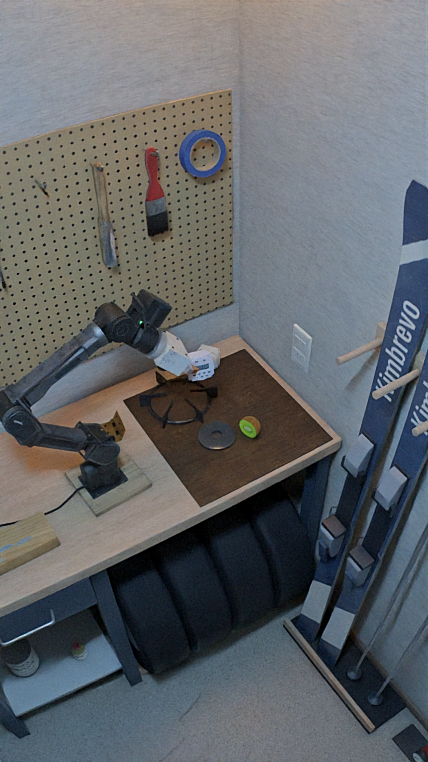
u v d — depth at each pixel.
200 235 1.673
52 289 1.525
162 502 1.544
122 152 1.403
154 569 1.765
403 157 1.113
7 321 1.507
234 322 1.965
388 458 1.540
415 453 1.349
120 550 1.446
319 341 1.620
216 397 1.788
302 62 1.236
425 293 1.188
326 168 1.323
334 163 1.293
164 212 1.506
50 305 1.550
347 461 1.507
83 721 1.912
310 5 1.133
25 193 1.335
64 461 1.637
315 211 1.421
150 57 1.305
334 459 1.777
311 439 1.675
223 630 1.870
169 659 1.801
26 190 1.332
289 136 1.387
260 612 1.936
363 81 1.113
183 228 1.630
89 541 1.463
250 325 1.917
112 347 1.741
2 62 1.138
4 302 1.471
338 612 1.855
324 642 2.002
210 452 1.650
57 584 1.390
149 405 1.757
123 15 1.208
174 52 1.326
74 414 1.756
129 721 1.918
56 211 1.405
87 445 1.435
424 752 1.707
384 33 1.010
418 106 1.025
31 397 1.252
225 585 1.845
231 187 1.630
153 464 1.629
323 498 1.924
